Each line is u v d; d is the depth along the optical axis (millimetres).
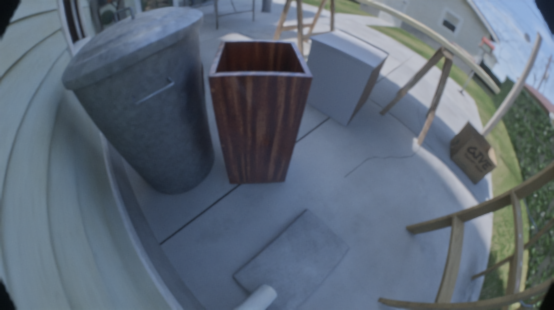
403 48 2920
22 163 87
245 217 762
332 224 777
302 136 1057
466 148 962
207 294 558
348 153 1020
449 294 333
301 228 728
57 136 245
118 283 230
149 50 282
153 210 717
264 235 726
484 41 1336
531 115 1086
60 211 172
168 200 756
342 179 917
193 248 656
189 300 471
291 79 424
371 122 1210
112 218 398
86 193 314
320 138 1061
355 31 2824
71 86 218
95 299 133
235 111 488
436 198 896
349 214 810
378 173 961
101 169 495
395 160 1033
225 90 428
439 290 359
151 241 574
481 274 478
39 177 132
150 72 330
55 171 200
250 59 591
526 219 731
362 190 890
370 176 944
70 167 271
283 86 439
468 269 600
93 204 323
